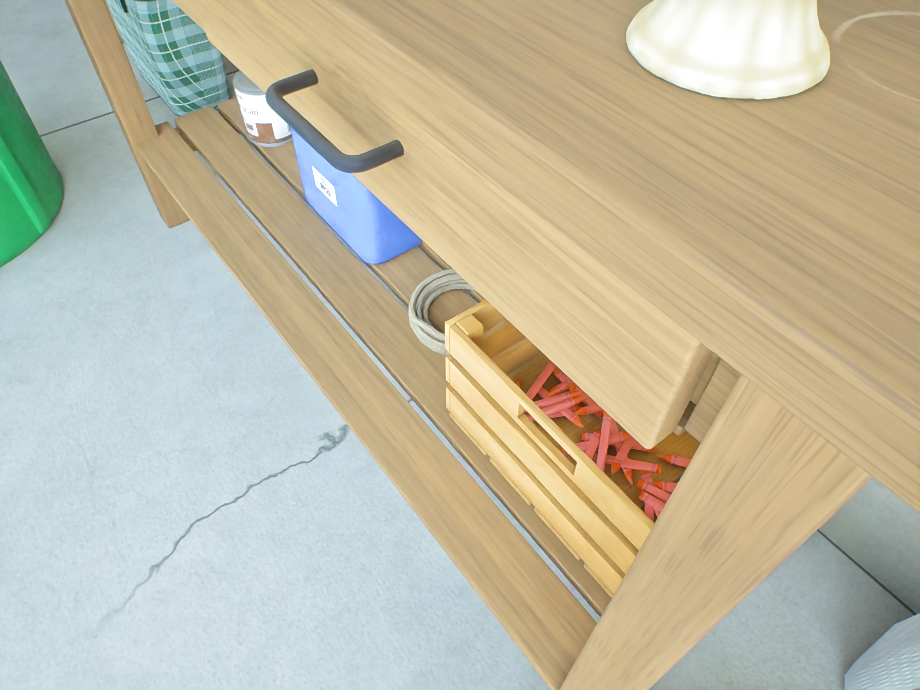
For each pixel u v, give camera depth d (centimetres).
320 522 104.9
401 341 100.1
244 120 129.6
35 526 104.1
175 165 127.5
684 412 34.0
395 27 28.6
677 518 33.1
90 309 133.2
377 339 100.4
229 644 93.2
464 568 78.2
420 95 27.9
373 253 107.4
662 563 36.6
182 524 104.5
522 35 28.3
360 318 103.0
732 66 24.7
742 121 24.2
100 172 161.7
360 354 98.5
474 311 77.6
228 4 49.8
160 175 125.5
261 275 108.8
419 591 98.1
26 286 137.1
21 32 206.4
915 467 16.9
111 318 131.7
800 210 21.0
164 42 158.5
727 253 19.7
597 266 28.6
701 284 20.0
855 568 100.9
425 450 88.2
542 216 24.9
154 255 143.3
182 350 126.7
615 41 28.0
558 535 79.8
